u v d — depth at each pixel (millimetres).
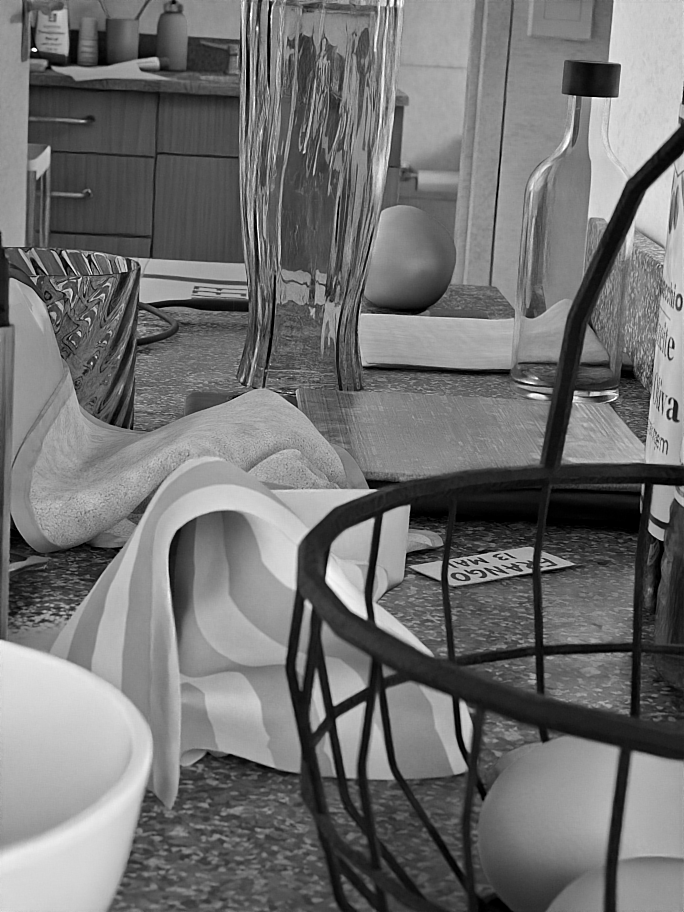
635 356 1125
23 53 3245
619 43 1325
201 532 527
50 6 3139
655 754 328
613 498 810
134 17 4545
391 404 932
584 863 438
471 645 665
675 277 684
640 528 512
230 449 727
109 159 4180
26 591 692
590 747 451
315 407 916
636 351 1123
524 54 2542
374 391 1053
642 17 1256
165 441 746
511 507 807
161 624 506
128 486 717
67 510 722
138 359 1097
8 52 3130
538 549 506
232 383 1050
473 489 488
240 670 568
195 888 480
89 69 4336
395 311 1556
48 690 445
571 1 2517
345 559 664
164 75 4318
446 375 1106
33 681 448
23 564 691
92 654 542
